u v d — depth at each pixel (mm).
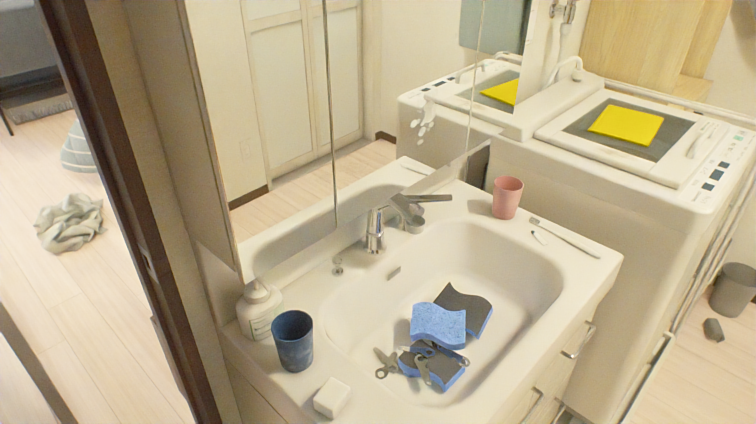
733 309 1967
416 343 1048
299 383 826
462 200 1275
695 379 1761
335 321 1003
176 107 618
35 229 2470
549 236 1153
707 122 1317
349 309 1035
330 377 802
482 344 1079
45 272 2211
